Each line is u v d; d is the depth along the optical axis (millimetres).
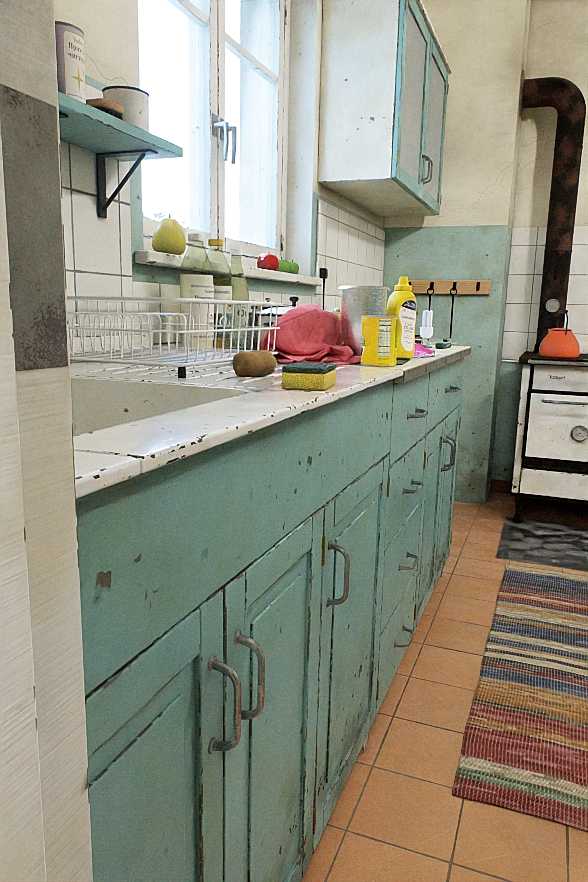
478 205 3268
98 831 526
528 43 3328
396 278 3475
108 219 1362
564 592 2404
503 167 3197
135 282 1469
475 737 1568
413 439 1609
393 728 1602
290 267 2344
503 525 3168
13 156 239
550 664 1903
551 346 3071
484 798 1371
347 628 1198
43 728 284
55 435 274
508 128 3159
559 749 1531
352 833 1277
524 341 3572
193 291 1505
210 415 695
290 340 1436
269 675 850
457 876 1184
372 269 3290
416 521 1759
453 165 3277
